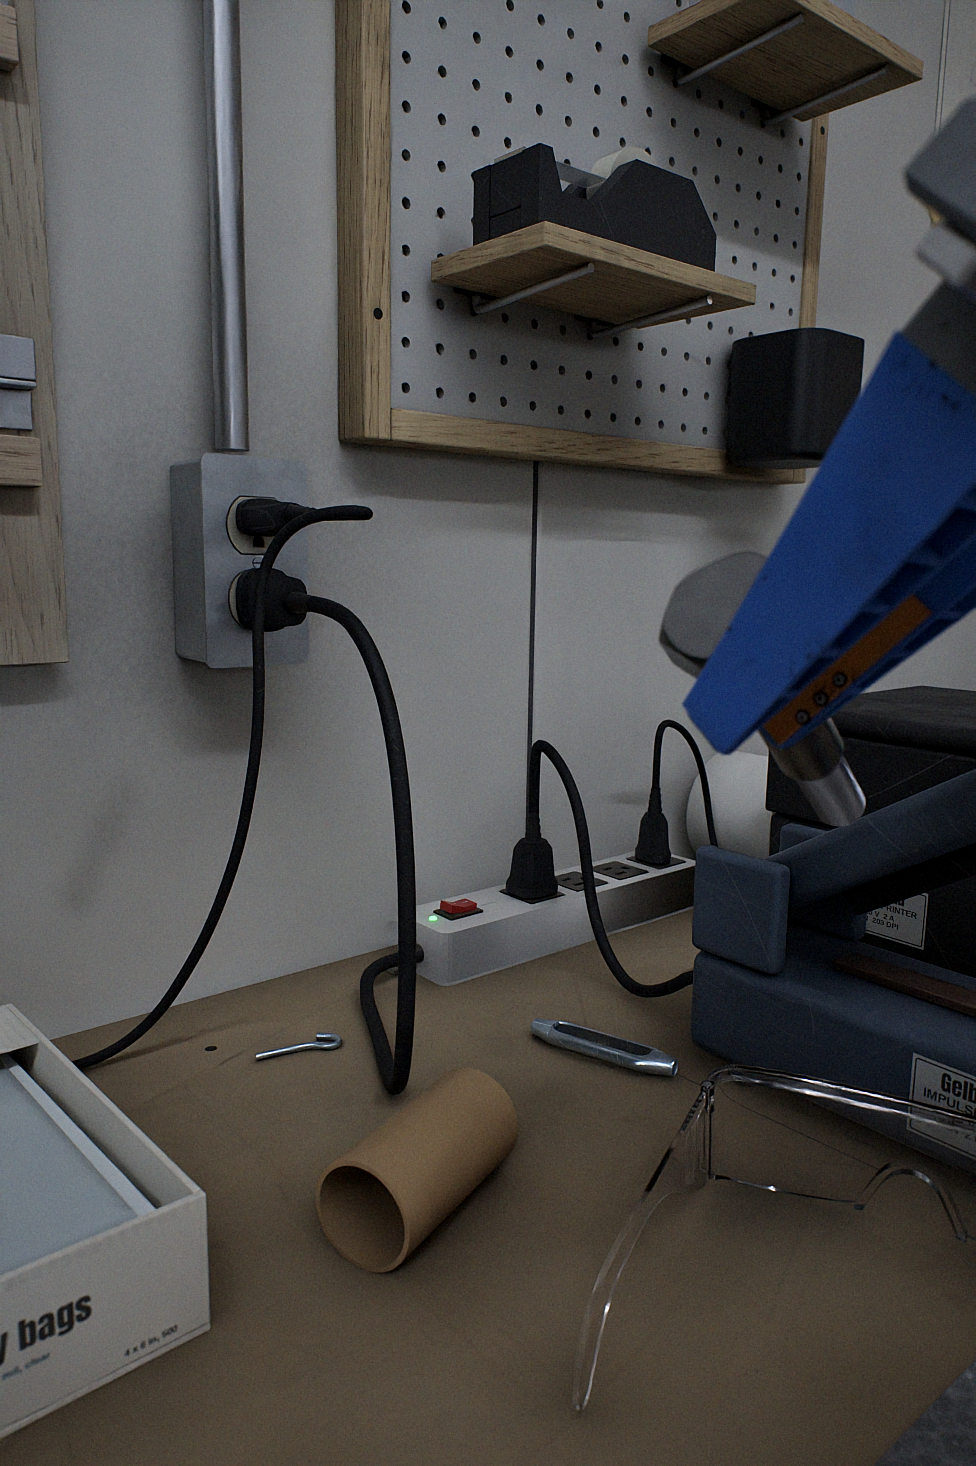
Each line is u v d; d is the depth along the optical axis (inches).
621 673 31.48
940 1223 15.87
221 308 20.84
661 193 23.78
